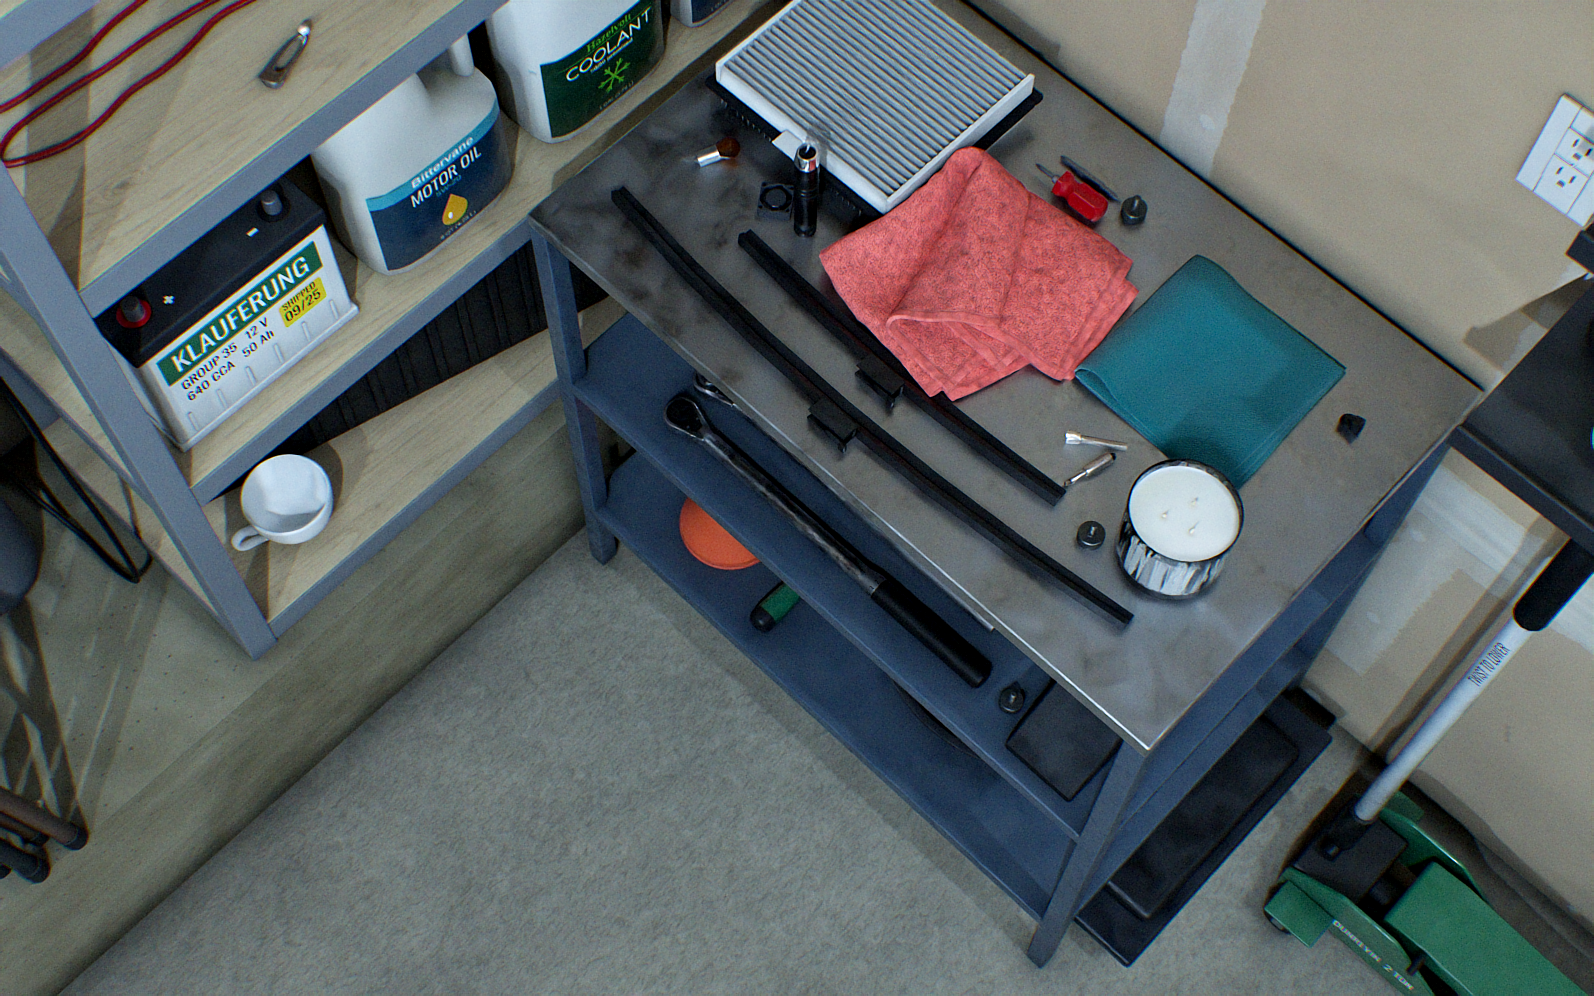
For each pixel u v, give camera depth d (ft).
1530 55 5.429
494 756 8.731
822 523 7.416
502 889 8.481
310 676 8.098
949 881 8.520
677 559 8.531
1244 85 6.383
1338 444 6.397
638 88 7.460
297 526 7.919
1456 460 6.906
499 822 8.605
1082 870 7.123
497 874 8.508
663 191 6.776
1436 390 6.486
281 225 6.446
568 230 6.704
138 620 7.940
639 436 7.560
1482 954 7.997
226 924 8.402
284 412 6.865
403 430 8.131
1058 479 6.331
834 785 8.694
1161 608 6.148
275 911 8.428
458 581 8.568
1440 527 7.249
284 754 8.395
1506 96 5.594
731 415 7.603
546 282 7.054
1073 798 6.949
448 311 7.828
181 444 6.760
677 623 9.007
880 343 6.534
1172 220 6.752
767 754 8.750
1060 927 7.775
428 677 8.882
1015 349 6.442
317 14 6.071
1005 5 7.031
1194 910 8.480
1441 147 5.920
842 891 8.496
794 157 6.634
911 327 6.463
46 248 5.415
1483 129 5.745
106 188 5.794
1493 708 7.819
